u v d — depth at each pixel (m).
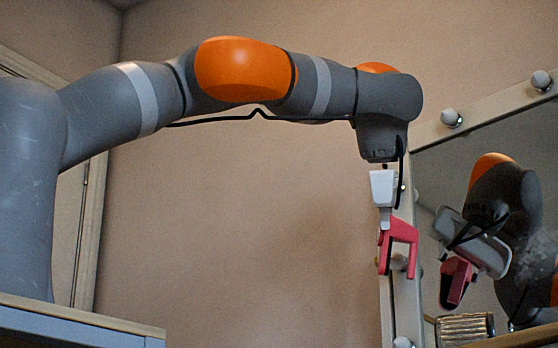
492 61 2.426
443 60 2.529
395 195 2.222
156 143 3.182
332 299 2.463
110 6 3.579
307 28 2.919
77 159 1.734
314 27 2.901
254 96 1.867
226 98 1.857
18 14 3.224
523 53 2.375
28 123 1.559
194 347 2.714
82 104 1.732
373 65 2.127
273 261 2.645
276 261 2.638
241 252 2.737
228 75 1.821
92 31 3.464
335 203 2.580
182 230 2.935
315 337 2.452
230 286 2.714
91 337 1.351
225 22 3.192
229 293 2.706
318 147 2.700
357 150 2.602
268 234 2.696
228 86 1.830
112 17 3.568
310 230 2.601
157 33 3.420
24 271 1.477
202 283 2.791
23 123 1.555
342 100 2.006
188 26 3.317
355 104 2.015
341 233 2.527
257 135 2.881
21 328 1.302
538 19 2.385
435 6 2.620
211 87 1.840
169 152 3.120
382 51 2.682
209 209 2.893
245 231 2.759
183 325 2.775
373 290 2.392
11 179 1.526
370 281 2.408
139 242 3.044
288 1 3.025
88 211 3.165
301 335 2.484
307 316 2.495
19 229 1.509
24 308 1.314
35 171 1.548
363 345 2.349
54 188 1.584
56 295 2.979
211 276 2.778
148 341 1.395
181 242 2.917
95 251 3.128
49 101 1.604
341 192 2.581
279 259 2.633
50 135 1.579
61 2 3.393
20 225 1.512
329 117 1.996
